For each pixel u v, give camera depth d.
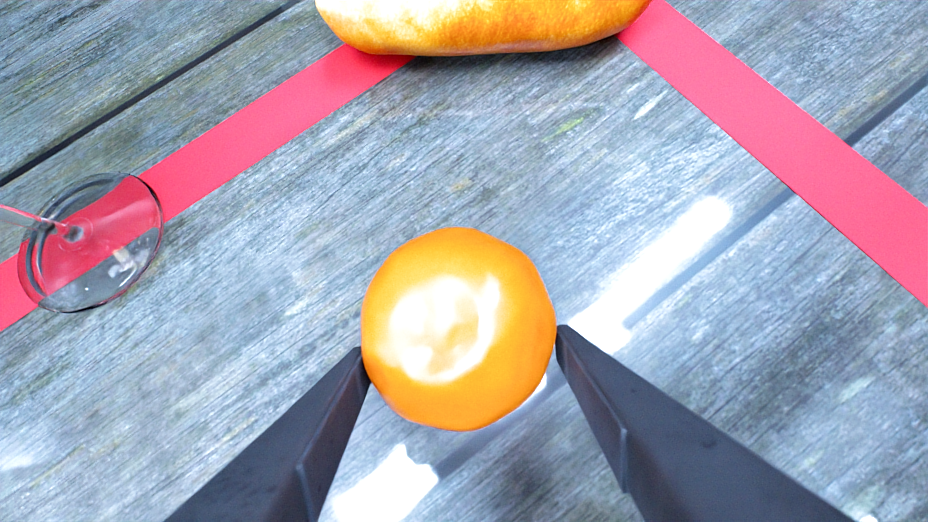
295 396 0.147
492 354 0.096
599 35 0.162
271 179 0.177
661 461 0.064
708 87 0.170
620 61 0.178
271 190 0.175
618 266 0.150
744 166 0.158
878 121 0.158
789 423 0.129
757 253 0.147
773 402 0.132
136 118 0.195
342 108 0.185
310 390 0.100
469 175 0.168
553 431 0.135
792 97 0.165
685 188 0.157
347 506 0.134
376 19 0.157
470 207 0.164
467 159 0.171
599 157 0.165
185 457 0.144
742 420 0.131
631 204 0.157
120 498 0.142
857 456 0.125
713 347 0.139
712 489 0.057
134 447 0.147
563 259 0.153
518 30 0.157
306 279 0.161
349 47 0.196
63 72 0.209
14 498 0.145
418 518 0.131
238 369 0.152
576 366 0.102
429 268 0.104
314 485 0.078
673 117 0.167
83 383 0.156
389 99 0.184
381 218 0.166
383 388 0.104
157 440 0.147
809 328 0.137
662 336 0.141
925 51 0.166
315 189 0.173
